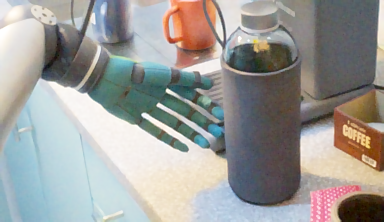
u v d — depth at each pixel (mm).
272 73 802
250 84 812
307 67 1029
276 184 878
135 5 1905
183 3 1235
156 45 1309
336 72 1024
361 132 940
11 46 741
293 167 882
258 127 837
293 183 893
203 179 954
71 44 814
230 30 1342
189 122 1041
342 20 988
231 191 928
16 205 2171
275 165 864
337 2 971
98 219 1095
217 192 928
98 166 1163
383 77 1155
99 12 1297
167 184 951
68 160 1351
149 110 915
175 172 973
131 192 971
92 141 1076
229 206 902
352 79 1042
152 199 925
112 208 1163
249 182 881
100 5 1288
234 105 839
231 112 849
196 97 925
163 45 1311
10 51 734
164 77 876
